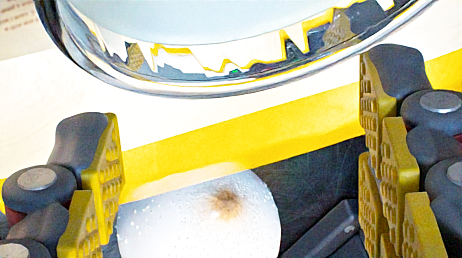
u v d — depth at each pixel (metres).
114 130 0.220
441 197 0.162
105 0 0.142
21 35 0.253
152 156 0.304
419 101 0.190
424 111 0.187
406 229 0.163
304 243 0.565
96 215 0.207
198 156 0.314
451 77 0.333
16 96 0.260
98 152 0.209
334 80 0.306
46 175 0.199
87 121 0.218
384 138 0.187
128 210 0.422
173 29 0.153
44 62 0.254
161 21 0.150
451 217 0.157
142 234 0.413
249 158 0.329
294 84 0.300
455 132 0.184
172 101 0.284
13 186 0.197
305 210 0.544
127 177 0.309
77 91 0.266
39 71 0.256
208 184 0.411
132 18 0.147
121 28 0.148
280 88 0.299
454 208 0.160
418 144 0.177
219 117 0.300
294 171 0.502
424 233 0.155
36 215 0.191
